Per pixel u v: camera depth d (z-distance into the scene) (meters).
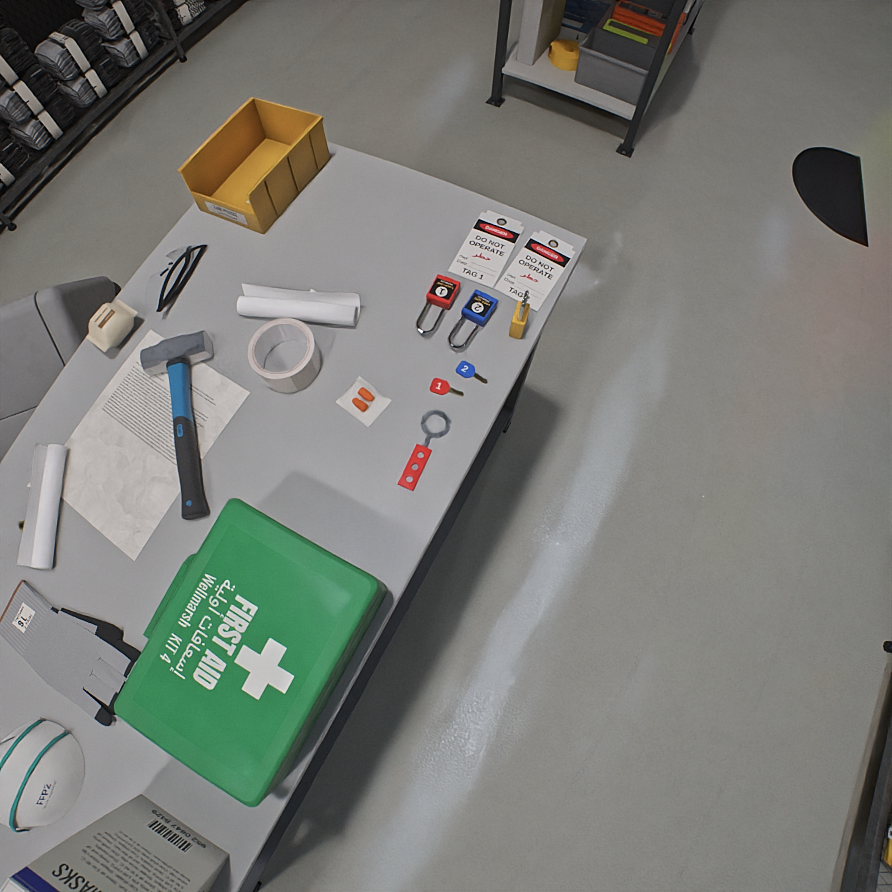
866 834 1.183
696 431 1.645
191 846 0.528
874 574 1.500
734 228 1.920
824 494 1.584
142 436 0.721
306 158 0.824
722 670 1.415
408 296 0.795
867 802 1.285
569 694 1.399
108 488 0.696
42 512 0.653
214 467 0.709
